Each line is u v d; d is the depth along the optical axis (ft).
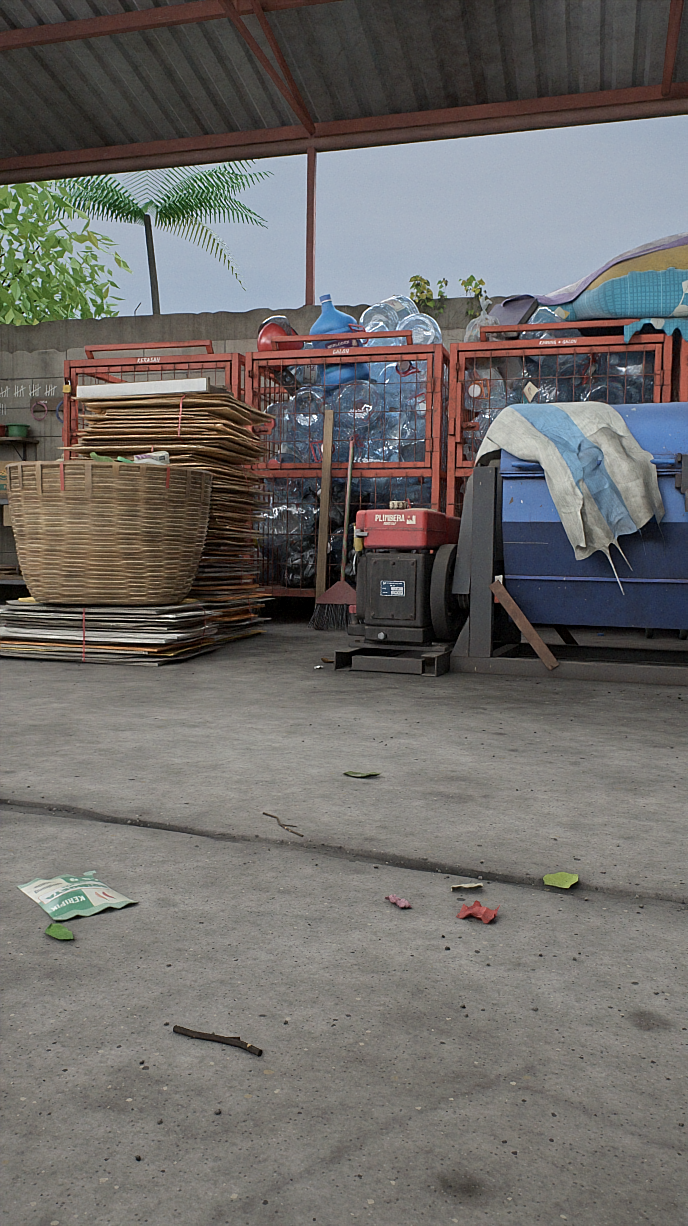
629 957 3.097
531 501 10.056
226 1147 2.082
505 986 2.876
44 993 2.785
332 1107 2.238
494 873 3.910
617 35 17.320
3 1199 1.905
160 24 17.439
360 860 4.107
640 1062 2.457
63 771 5.531
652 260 14.948
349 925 3.325
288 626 16.209
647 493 9.269
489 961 3.050
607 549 9.583
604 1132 2.157
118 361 17.155
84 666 10.381
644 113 18.243
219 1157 2.047
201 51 18.472
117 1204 1.896
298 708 7.853
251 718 7.356
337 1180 1.979
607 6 16.753
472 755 6.140
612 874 3.898
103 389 13.007
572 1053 2.496
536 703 8.309
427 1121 2.188
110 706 7.807
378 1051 2.491
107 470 10.163
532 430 9.898
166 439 12.608
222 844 4.213
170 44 18.337
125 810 4.733
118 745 6.279
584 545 9.456
